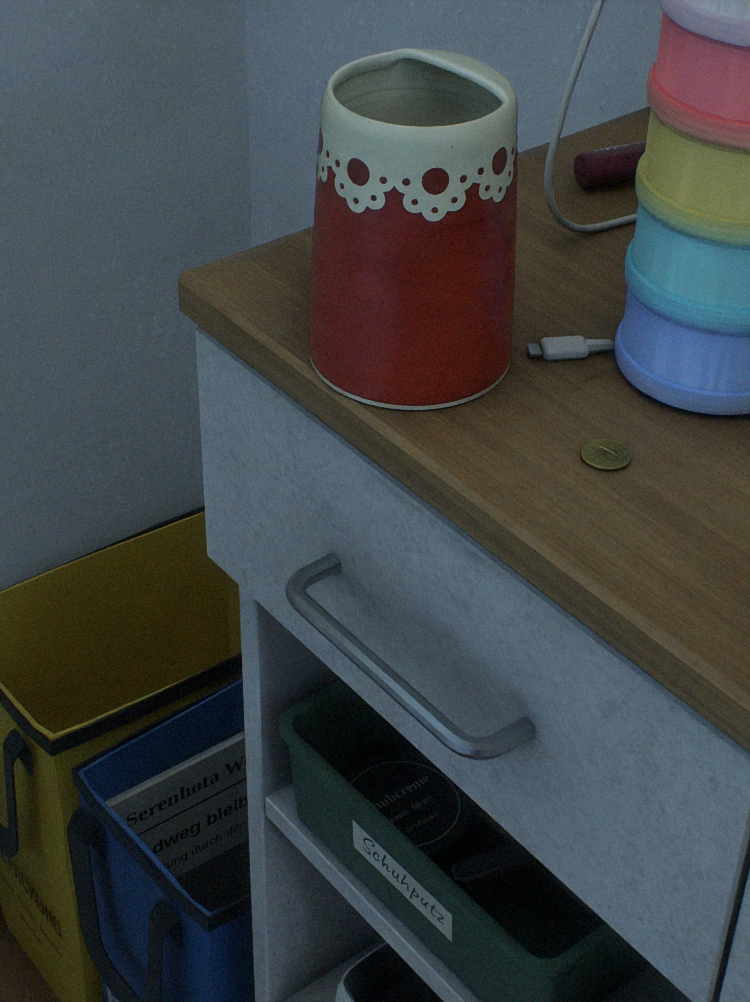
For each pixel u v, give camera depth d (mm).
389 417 686
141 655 1499
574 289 767
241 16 1255
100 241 1277
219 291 761
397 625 738
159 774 1267
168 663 1525
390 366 677
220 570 1499
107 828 1185
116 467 1403
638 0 936
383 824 871
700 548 623
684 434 680
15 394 1299
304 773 929
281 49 1235
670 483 654
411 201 635
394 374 679
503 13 1029
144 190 1279
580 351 718
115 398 1365
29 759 1260
